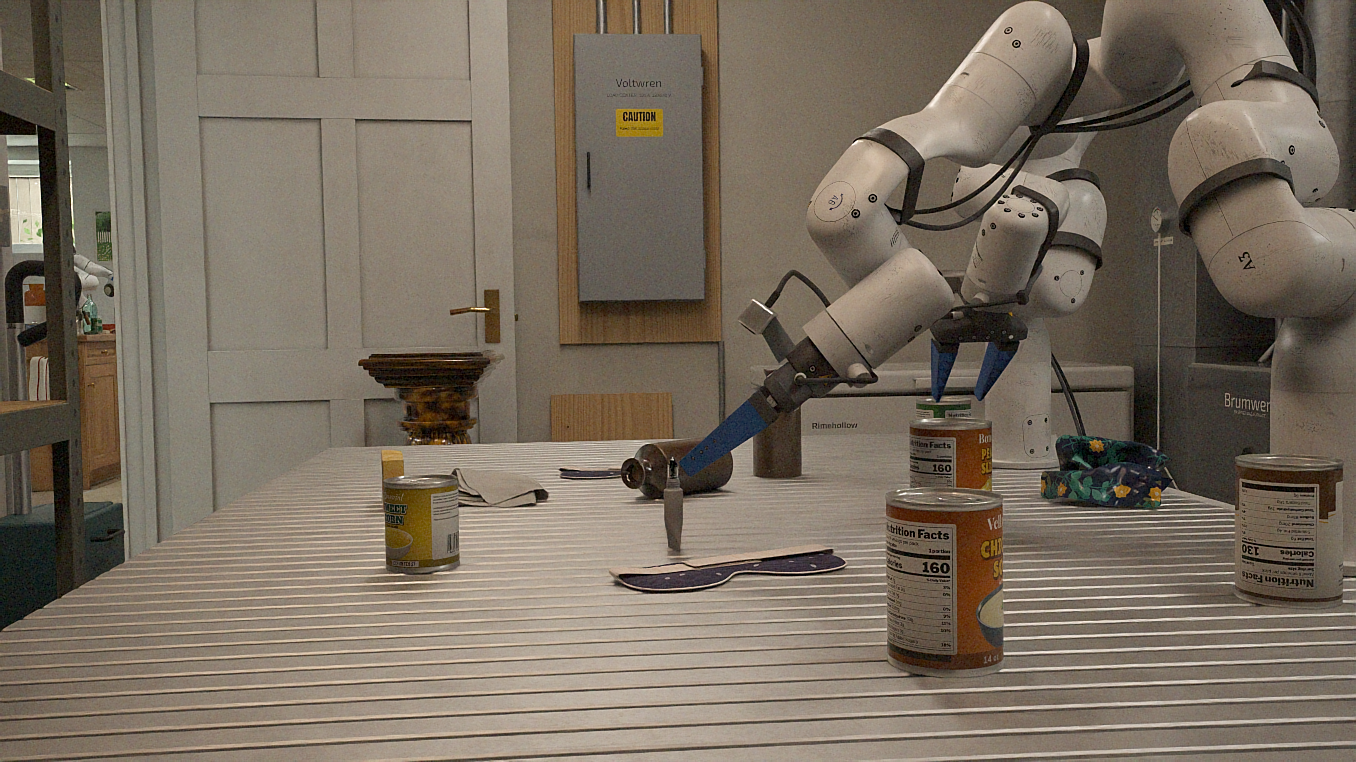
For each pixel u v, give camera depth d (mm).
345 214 3396
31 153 9209
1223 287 1070
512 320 3481
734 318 3690
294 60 3370
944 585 774
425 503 1120
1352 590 1012
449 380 3058
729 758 641
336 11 3368
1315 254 1015
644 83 3506
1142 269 3246
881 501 1509
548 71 3606
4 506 2401
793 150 3681
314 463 2020
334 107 3378
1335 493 946
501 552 1216
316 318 3410
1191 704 728
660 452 1545
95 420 7665
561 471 1815
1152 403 3206
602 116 3500
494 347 3476
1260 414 2547
